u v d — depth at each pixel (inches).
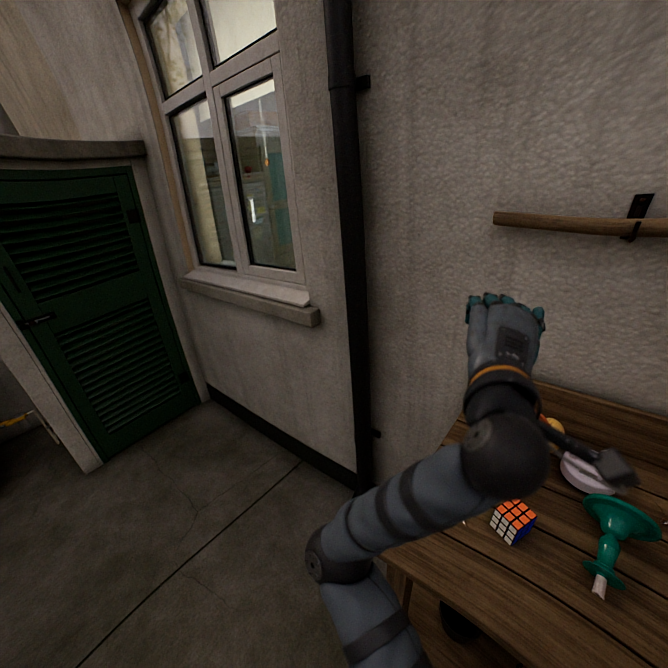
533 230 25.46
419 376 40.89
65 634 43.92
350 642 10.87
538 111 21.58
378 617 11.13
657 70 17.85
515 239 26.79
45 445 80.52
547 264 25.84
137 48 51.18
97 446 71.41
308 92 33.16
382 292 39.19
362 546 11.53
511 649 16.54
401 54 25.65
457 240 30.46
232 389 82.05
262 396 72.16
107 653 41.49
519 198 25.09
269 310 52.35
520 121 22.54
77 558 52.99
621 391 25.66
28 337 56.19
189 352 87.07
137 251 69.25
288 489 65.61
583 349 26.52
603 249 22.58
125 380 74.16
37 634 44.50
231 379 79.69
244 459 73.87
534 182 23.80
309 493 64.38
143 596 46.95
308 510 60.73
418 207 31.56
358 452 51.17
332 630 41.66
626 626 16.96
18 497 65.93
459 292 32.69
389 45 25.91
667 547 20.11
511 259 27.78
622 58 18.37
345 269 37.25
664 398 23.83
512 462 7.28
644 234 19.41
